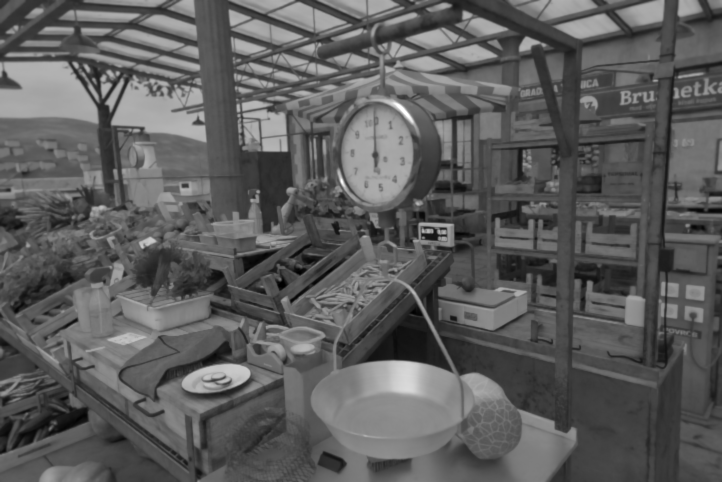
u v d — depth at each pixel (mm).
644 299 1525
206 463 1191
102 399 1691
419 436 763
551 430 1231
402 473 1090
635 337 1546
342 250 1941
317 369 1201
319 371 1206
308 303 1784
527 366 1765
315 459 1154
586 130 3294
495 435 1068
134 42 9536
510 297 2029
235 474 1112
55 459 2069
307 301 1779
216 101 3114
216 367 1352
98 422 2109
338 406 977
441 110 5172
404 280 1732
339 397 991
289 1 7477
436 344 1875
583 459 1674
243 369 1329
